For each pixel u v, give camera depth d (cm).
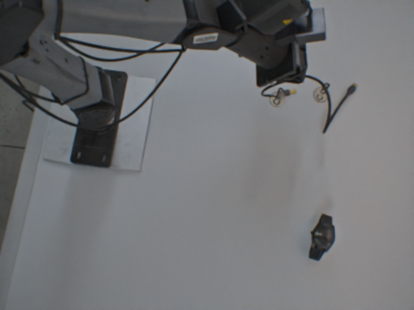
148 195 84.8
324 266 81.7
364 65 90.8
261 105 88.9
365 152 86.6
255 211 84.1
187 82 90.1
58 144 85.8
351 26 92.9
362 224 83.4
